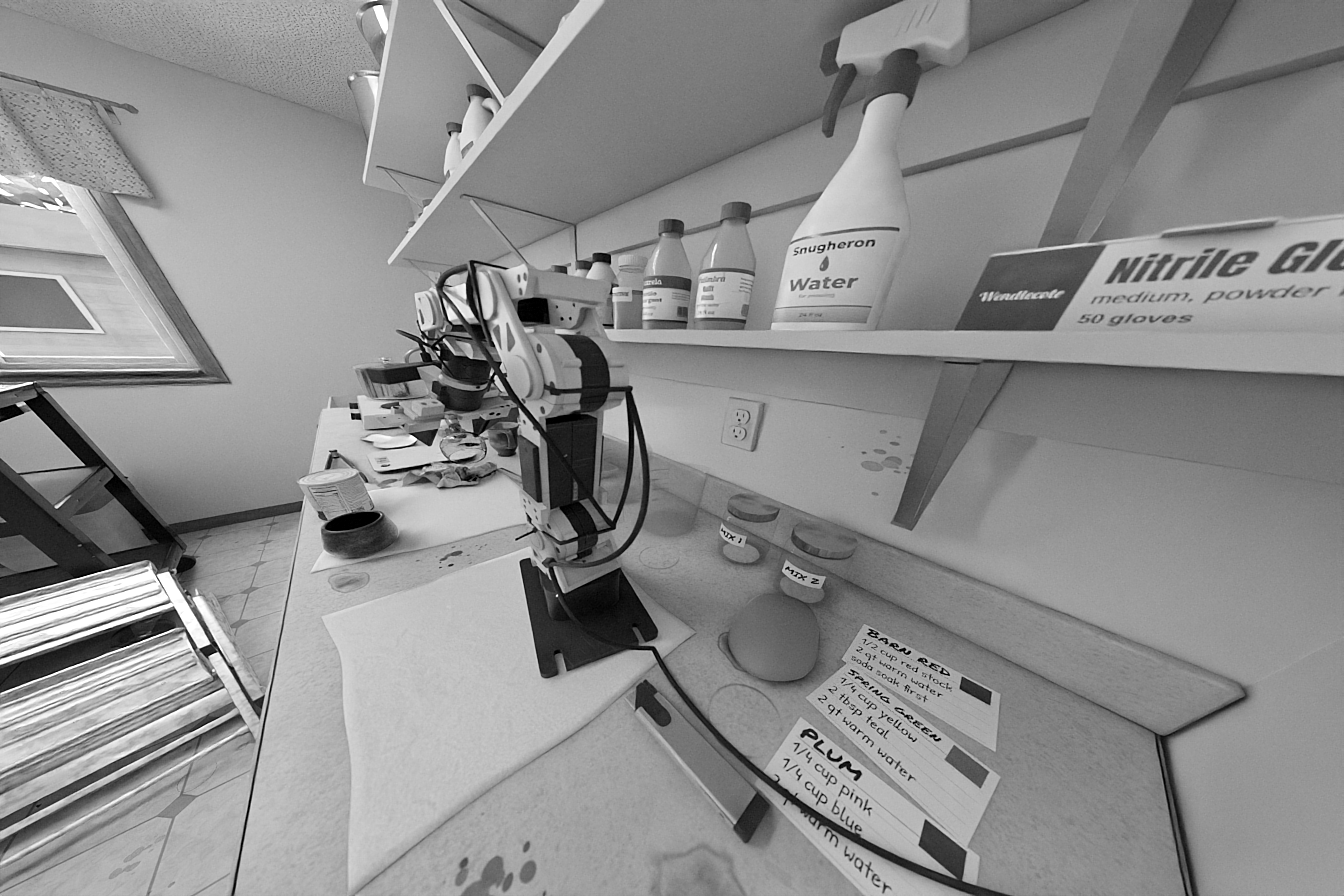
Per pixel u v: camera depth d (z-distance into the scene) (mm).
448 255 1060
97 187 1188
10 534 853
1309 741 219
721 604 438
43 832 702
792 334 265
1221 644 278
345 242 1619
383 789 246
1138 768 281
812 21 251
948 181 313
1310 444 217
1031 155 275
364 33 676
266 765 257
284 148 1401
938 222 326
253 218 1429
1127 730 310
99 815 729
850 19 248
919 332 206
